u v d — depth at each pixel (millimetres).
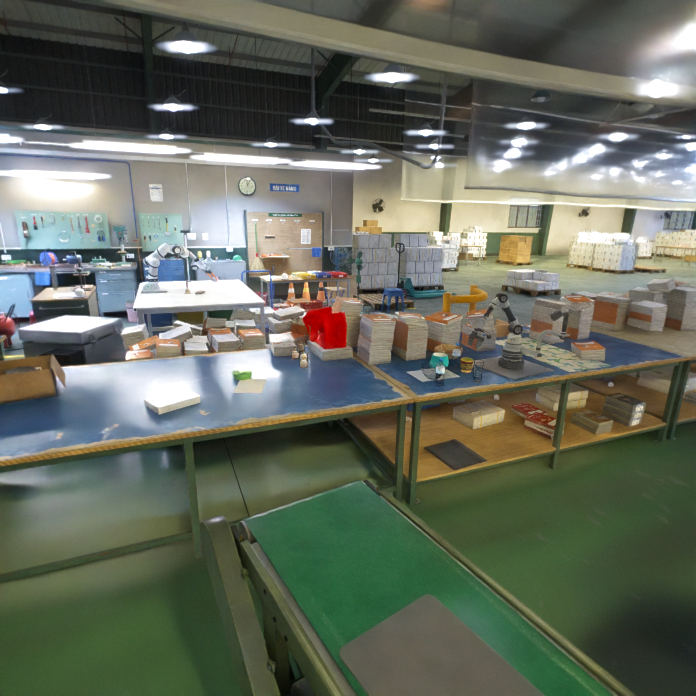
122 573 2374
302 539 1393
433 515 2885
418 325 3385
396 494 2912
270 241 9321
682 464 3550
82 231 8083
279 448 3671
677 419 3896
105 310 7917
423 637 1071
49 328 4134
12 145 7428
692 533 2766
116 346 4512
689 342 4122
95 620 2099
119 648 1967
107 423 2329
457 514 2899
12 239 7759
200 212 8770
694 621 2156
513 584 2353
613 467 3487
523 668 1007
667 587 2353
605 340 4133
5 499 2959
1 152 7398
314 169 9338
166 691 1794
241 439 3805
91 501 2956
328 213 9736
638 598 2281
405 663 1008
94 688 1800
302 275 7706
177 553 2521
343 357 3451
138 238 8484
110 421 2352
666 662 1953
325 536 1408
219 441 3765
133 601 2205
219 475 3277
